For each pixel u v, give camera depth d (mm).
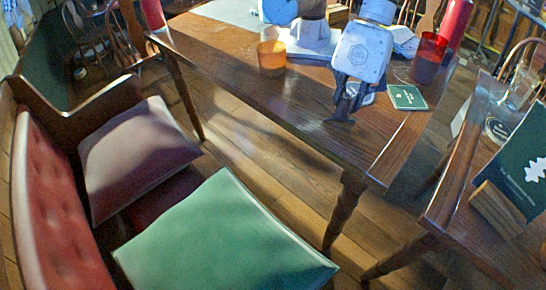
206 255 465
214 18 899
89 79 2117
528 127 228
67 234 404
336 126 480
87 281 353
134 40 1214
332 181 1230
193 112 1248
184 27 869
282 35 719
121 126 735
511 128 452
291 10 474
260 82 586
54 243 328
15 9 1010
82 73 2166
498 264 265
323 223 1086
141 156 659
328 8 789
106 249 622
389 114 496
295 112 511
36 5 1525
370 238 1020
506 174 286
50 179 481
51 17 1953
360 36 391
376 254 968
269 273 447
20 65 710
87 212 681
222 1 1050
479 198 322
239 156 1363
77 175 803
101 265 461
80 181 795
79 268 360
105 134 717
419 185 1173
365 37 386
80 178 804
